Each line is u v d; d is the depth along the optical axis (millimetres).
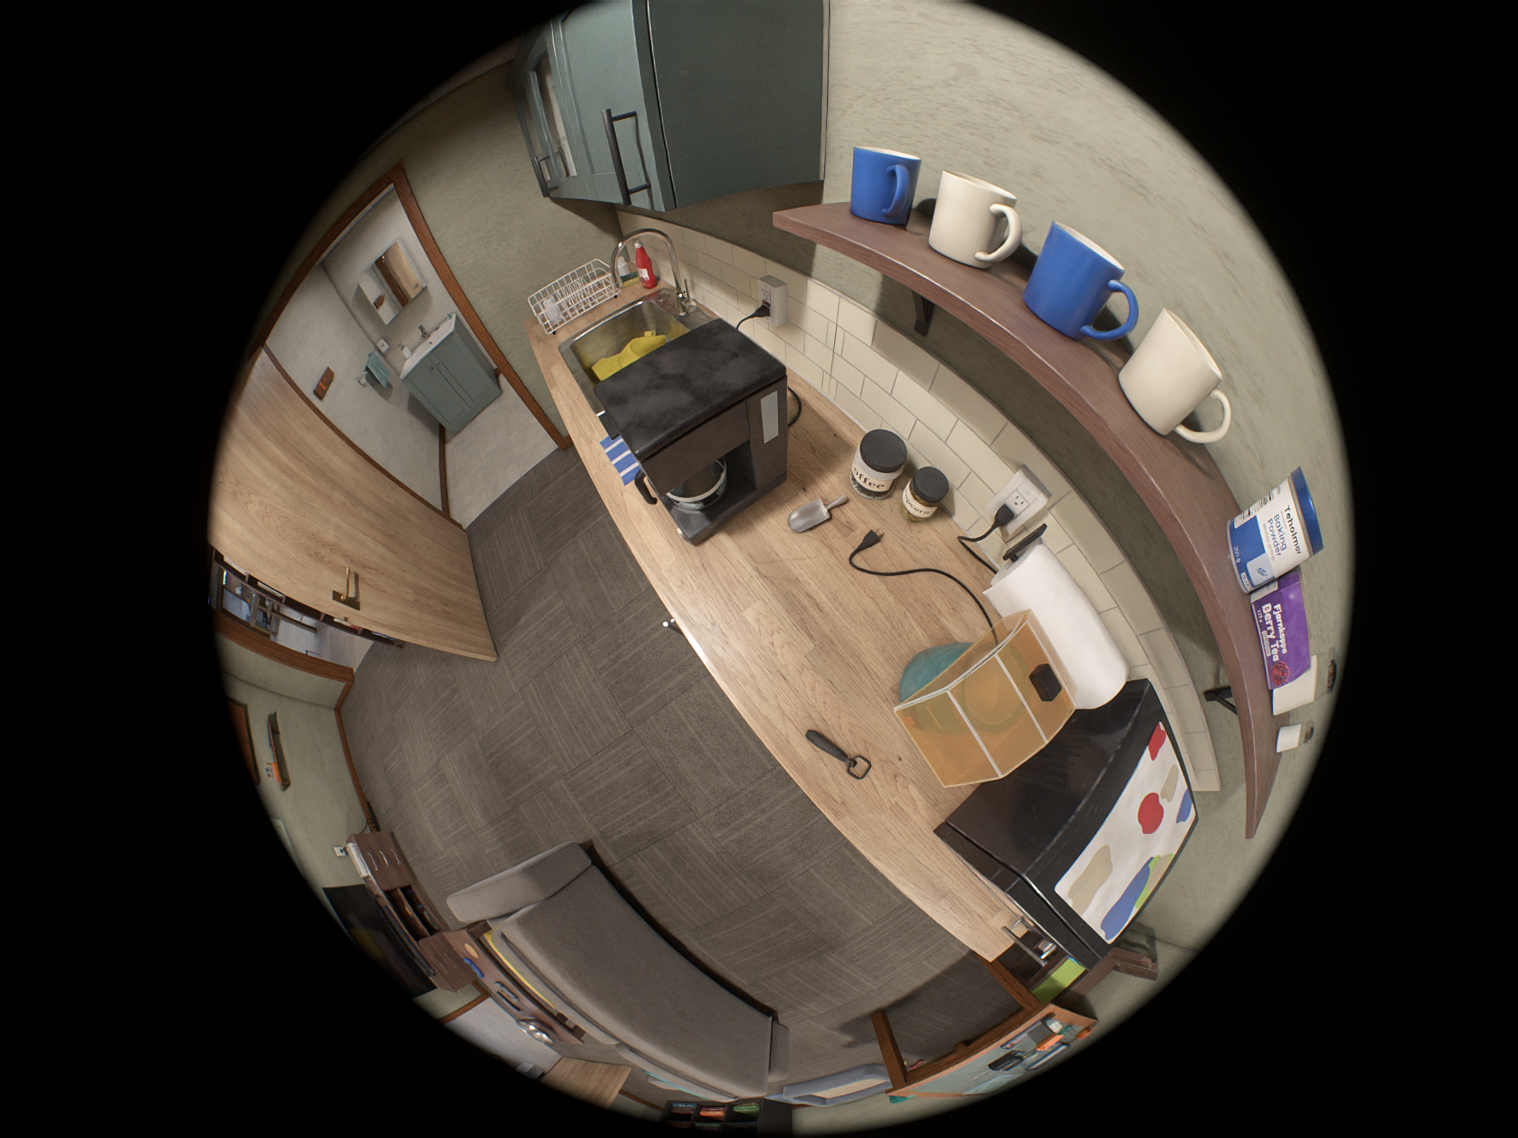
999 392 457
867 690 617
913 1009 698
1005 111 106
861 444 659
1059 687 293
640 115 173
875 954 944
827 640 651
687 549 719
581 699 1448
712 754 1375
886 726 592
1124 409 189
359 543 739
